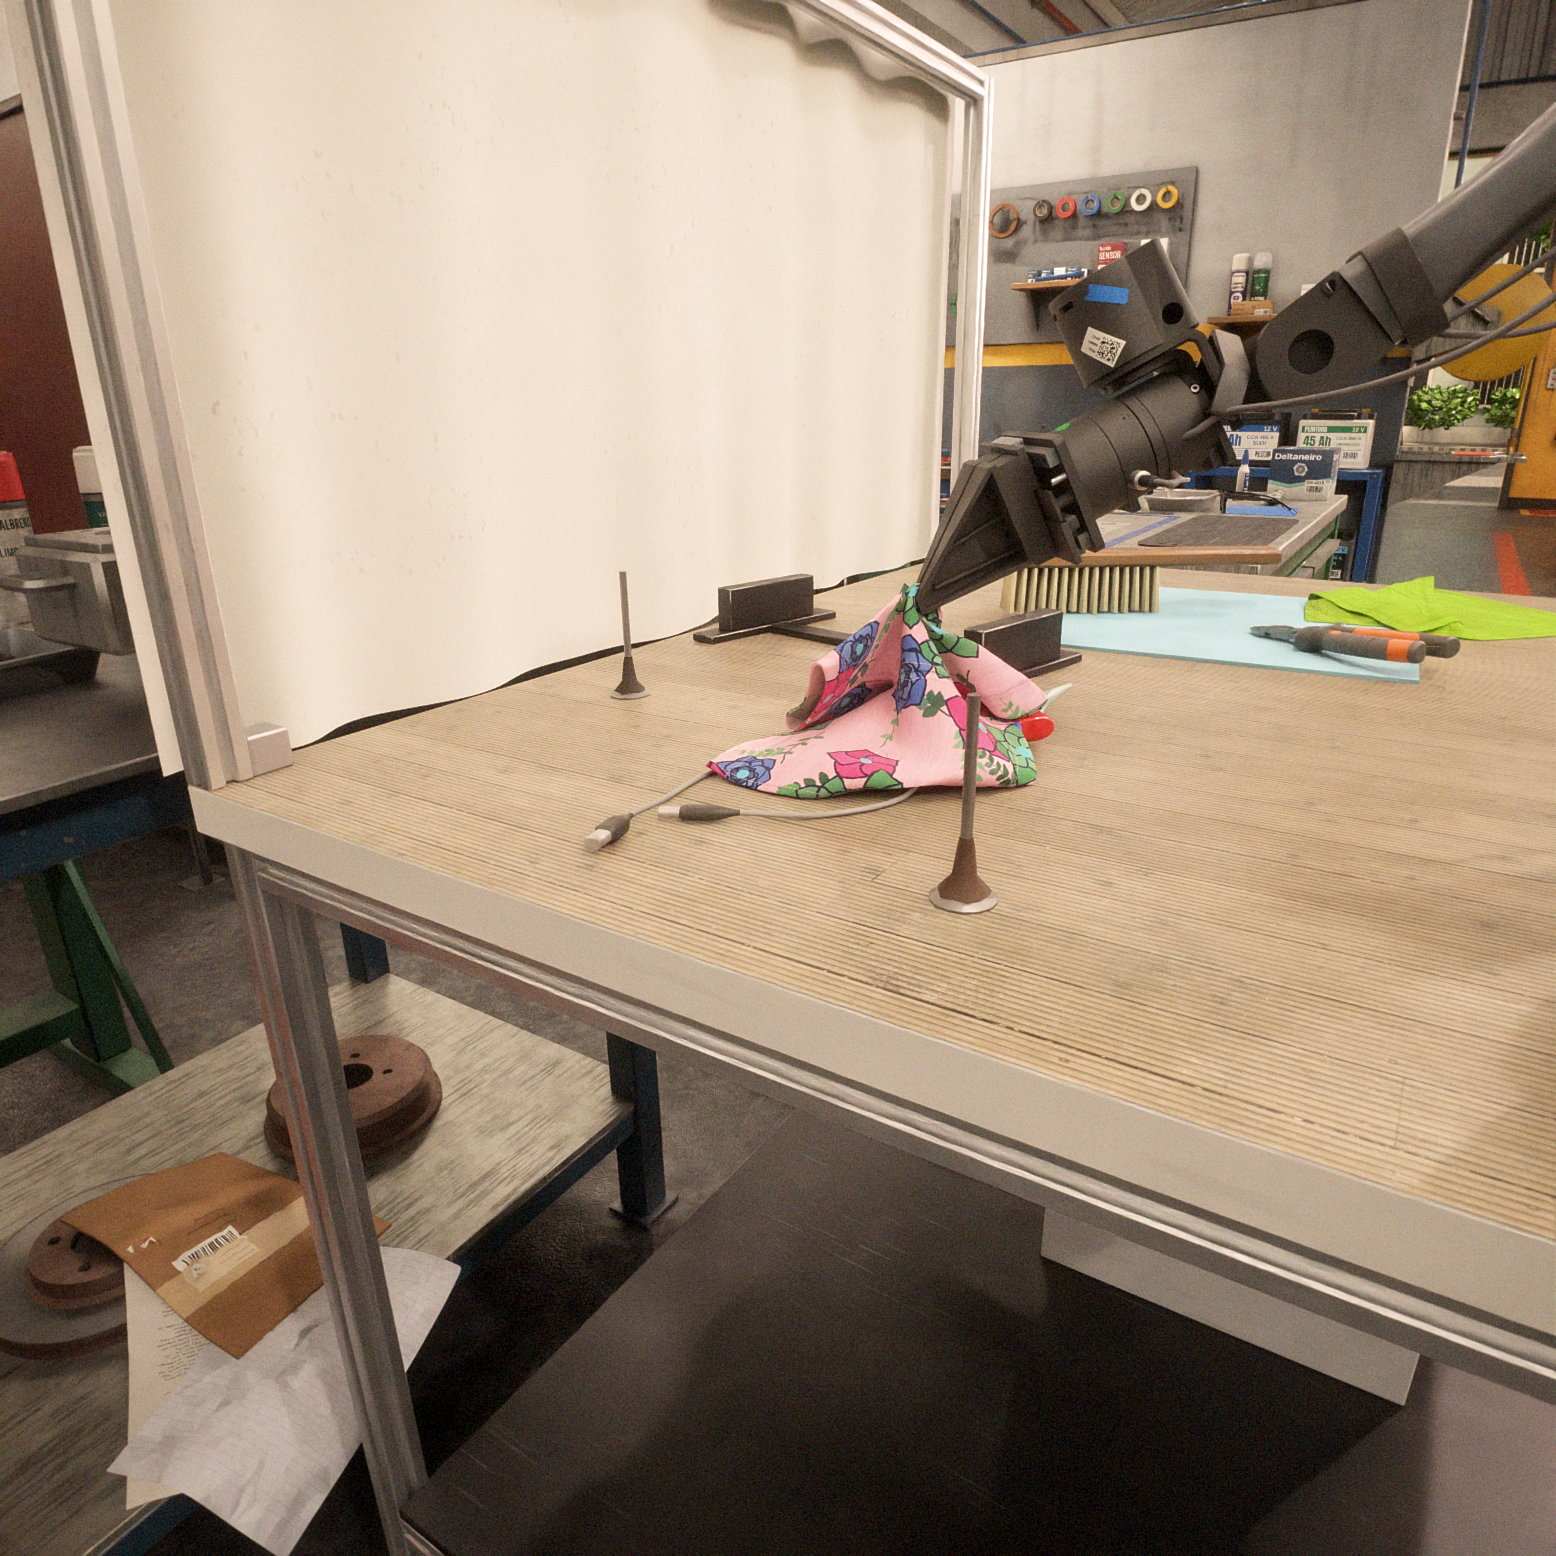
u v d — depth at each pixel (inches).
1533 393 414.58
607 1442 36.53
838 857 21.02
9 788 27.22
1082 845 21.39
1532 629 40.36
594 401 36.70
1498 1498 33.73
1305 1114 13.21
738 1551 32.87
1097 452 24.02
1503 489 426.62
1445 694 31.79
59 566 33.19
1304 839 21.48
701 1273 43.80
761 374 44.13
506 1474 35.42
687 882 20.03
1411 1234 11.98
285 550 27.31
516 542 34.72
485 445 32.25
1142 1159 13.72
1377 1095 13.53
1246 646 37.68
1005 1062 14.50
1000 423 161.99
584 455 36.81
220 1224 46.00
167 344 22.46
